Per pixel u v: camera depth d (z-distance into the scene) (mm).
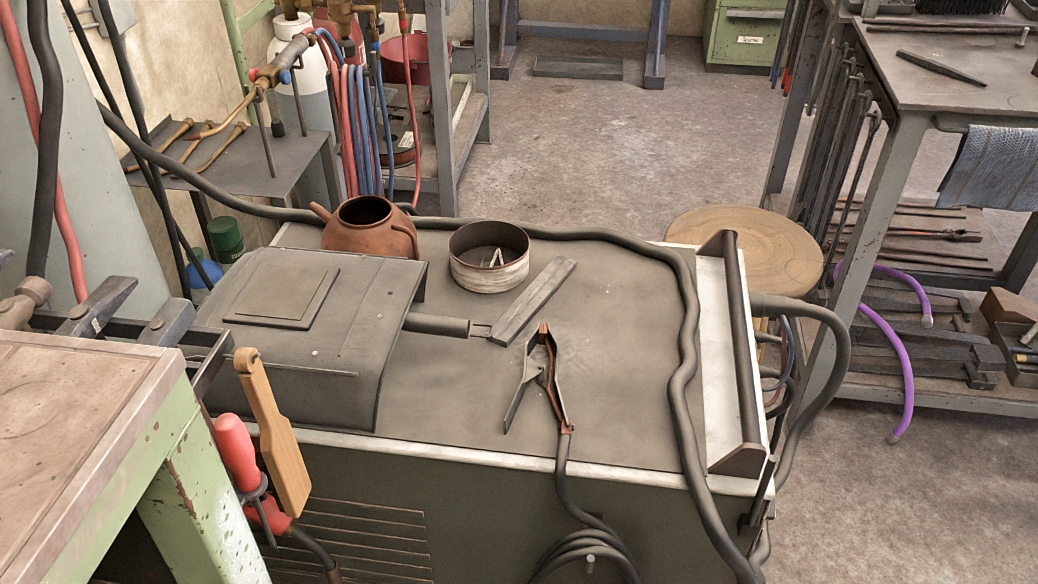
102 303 711
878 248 1427
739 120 3014
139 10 1523
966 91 1254
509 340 1029
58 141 906
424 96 2732
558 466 865
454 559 1048
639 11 3658
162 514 643
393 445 907
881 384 1661
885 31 1451
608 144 2868
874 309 1766
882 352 1654
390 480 949
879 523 1602
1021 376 1629
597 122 3006
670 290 1125
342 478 962
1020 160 1217
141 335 680
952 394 1646
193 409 619
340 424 918
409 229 1092
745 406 886
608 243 1216
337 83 1446
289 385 895
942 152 2812
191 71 1726
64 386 559
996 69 1321
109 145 1063
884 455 1740
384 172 2324
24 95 885
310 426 925
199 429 632
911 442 1768
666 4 3238
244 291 963
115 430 527
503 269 1094
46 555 463
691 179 2672
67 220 944
